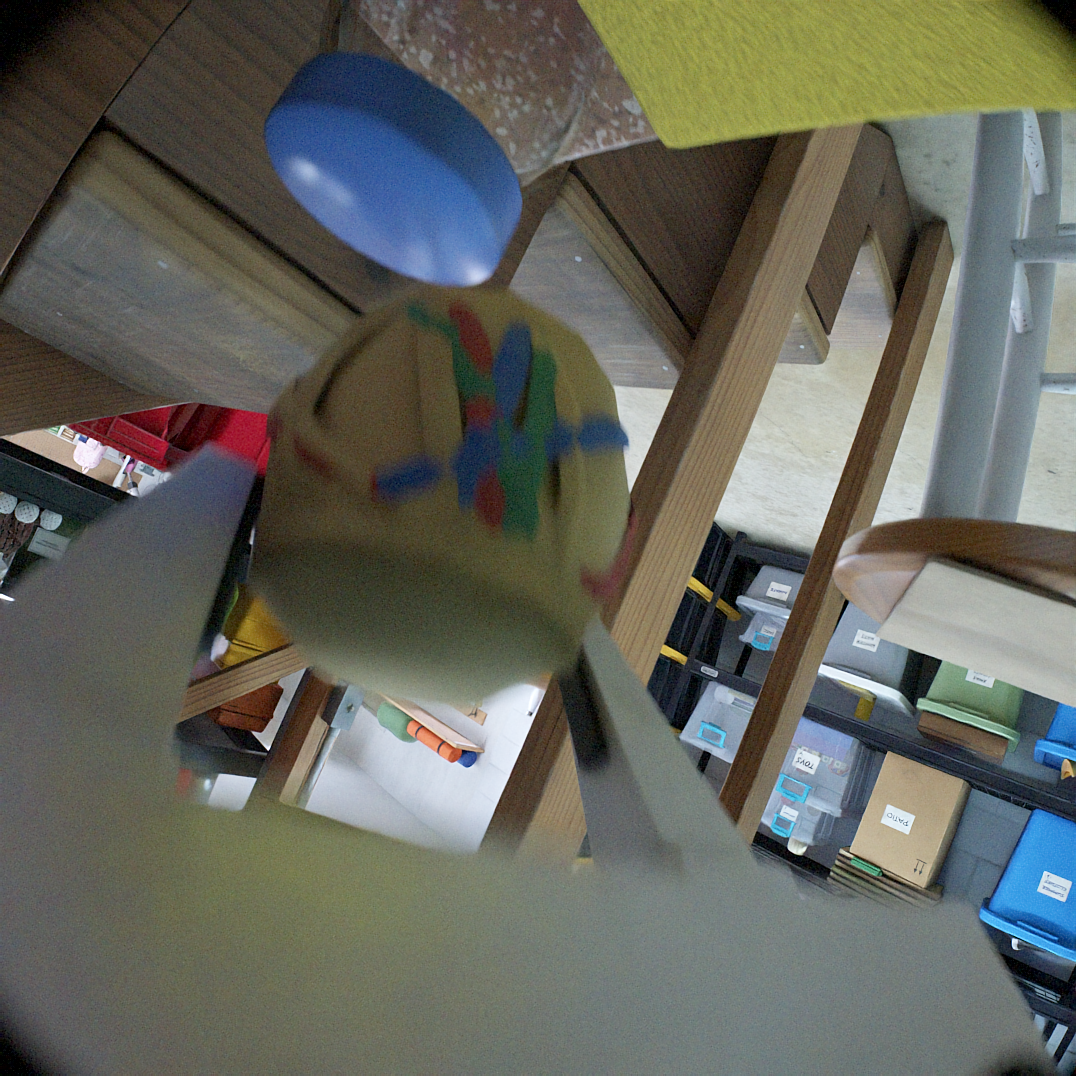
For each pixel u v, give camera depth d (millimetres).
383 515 65
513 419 71
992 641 455
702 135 120
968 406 442
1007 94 83
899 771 2411
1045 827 2071
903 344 941
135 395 1022
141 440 1134
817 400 1697
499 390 70
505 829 516
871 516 956
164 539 64
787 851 3066
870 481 917
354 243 147
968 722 2305
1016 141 472
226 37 278
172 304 374
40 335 836
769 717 868
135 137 264
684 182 551
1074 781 2492
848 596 532
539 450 70
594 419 78
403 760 4908
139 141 266
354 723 5408
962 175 872
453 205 116
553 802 522
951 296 1119
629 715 93
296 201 325
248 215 310
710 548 3228
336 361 78
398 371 71
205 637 62
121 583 56
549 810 520
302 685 1513
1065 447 1369
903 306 962
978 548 349
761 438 2073
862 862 2360
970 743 2359
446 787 4558
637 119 159
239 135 296
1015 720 2259
